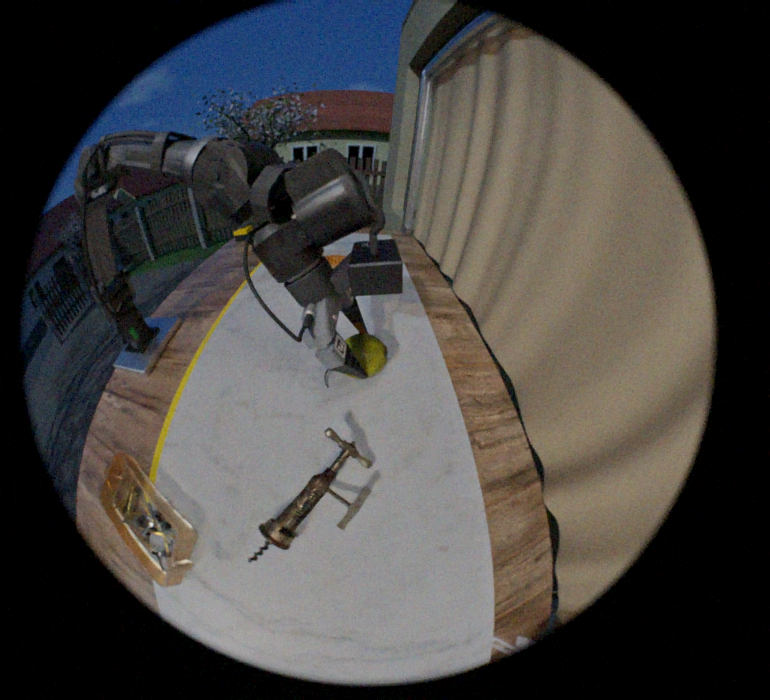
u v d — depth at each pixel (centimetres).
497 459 21.3
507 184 26.0
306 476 19.4
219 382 26.5
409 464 21.3
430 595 8.9
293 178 11.2
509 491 17.8
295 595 8.3
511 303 30.3
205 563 7.9
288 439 22.3
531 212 22.2
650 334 6.2
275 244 14.5
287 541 11.9
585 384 14.9
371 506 17.6
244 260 13.7
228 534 12.1
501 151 23.1
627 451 6.5
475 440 23.6
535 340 25.6
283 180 11.2
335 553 13.2
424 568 11.8
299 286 17.7
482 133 26.9
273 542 11.0
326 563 12.2
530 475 18.9
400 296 46.3
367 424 24.9
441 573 11.1
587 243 13.9
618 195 6.6
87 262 7.5
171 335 31.4
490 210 32.2
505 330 32.3
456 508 17.1
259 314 38.4
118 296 18.3
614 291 11.1
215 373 27.5
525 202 23.2
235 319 36.9
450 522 15.9
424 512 17.0
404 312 42.1
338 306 21.0
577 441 14.8
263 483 17.8
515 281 28.7
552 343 22.1
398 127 117.3
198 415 22.0
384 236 78.8
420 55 42.8
